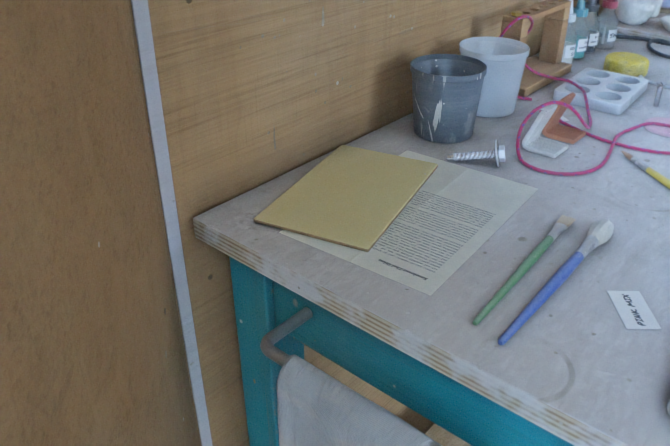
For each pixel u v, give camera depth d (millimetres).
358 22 755
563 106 807
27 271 310
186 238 662
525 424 503
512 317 514
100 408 413
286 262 581
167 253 648
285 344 720
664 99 951
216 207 667
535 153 783
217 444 823
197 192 653
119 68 490
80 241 389
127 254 495
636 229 630
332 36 729
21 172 307
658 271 568
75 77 389
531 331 499
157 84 569
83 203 397
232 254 625
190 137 622
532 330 501
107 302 439
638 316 513
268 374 723
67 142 372
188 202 648
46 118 340
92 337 404
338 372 1001
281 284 590
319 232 615
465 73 829
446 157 772
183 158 624
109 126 459
